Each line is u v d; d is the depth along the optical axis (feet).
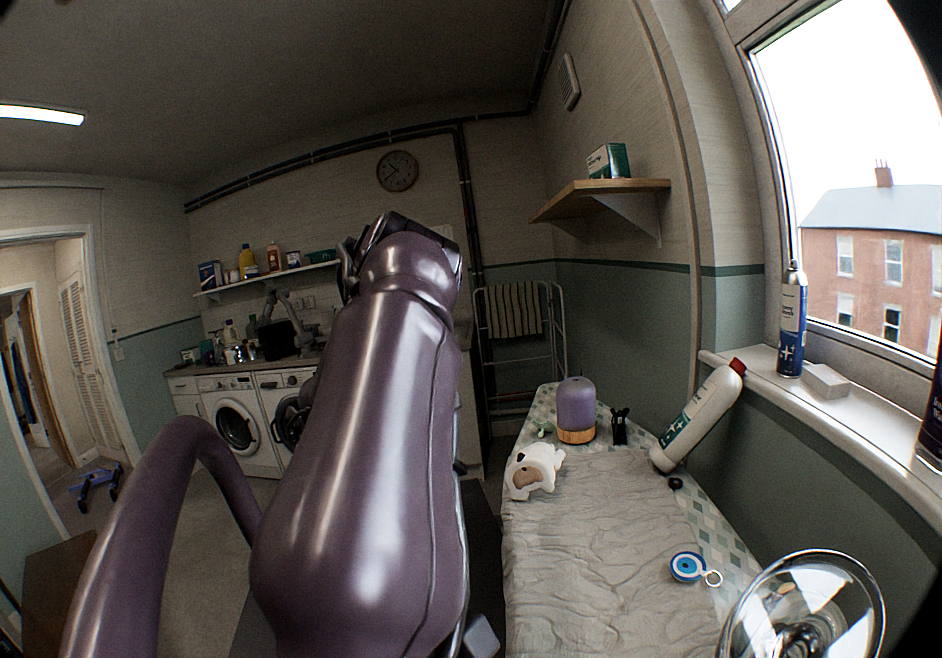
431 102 6.934
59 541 2.464
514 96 6.717
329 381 0.344
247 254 7.575
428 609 0.203
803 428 1.026
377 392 0.313
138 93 3.012
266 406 6.729
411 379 0.348
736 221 1.737
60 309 6.601
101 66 1.867
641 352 3.309
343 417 0.288
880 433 0.523
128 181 5.593
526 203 7.235
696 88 1.568
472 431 6.323
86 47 1.320
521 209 7.275
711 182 1.712
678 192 2.110
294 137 7.334
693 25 1.420
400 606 0.184
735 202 1.710
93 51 1.491
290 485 0.244
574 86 3.538
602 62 2.675
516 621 1.040
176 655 2.106
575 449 2.267
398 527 0.222
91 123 2.828
